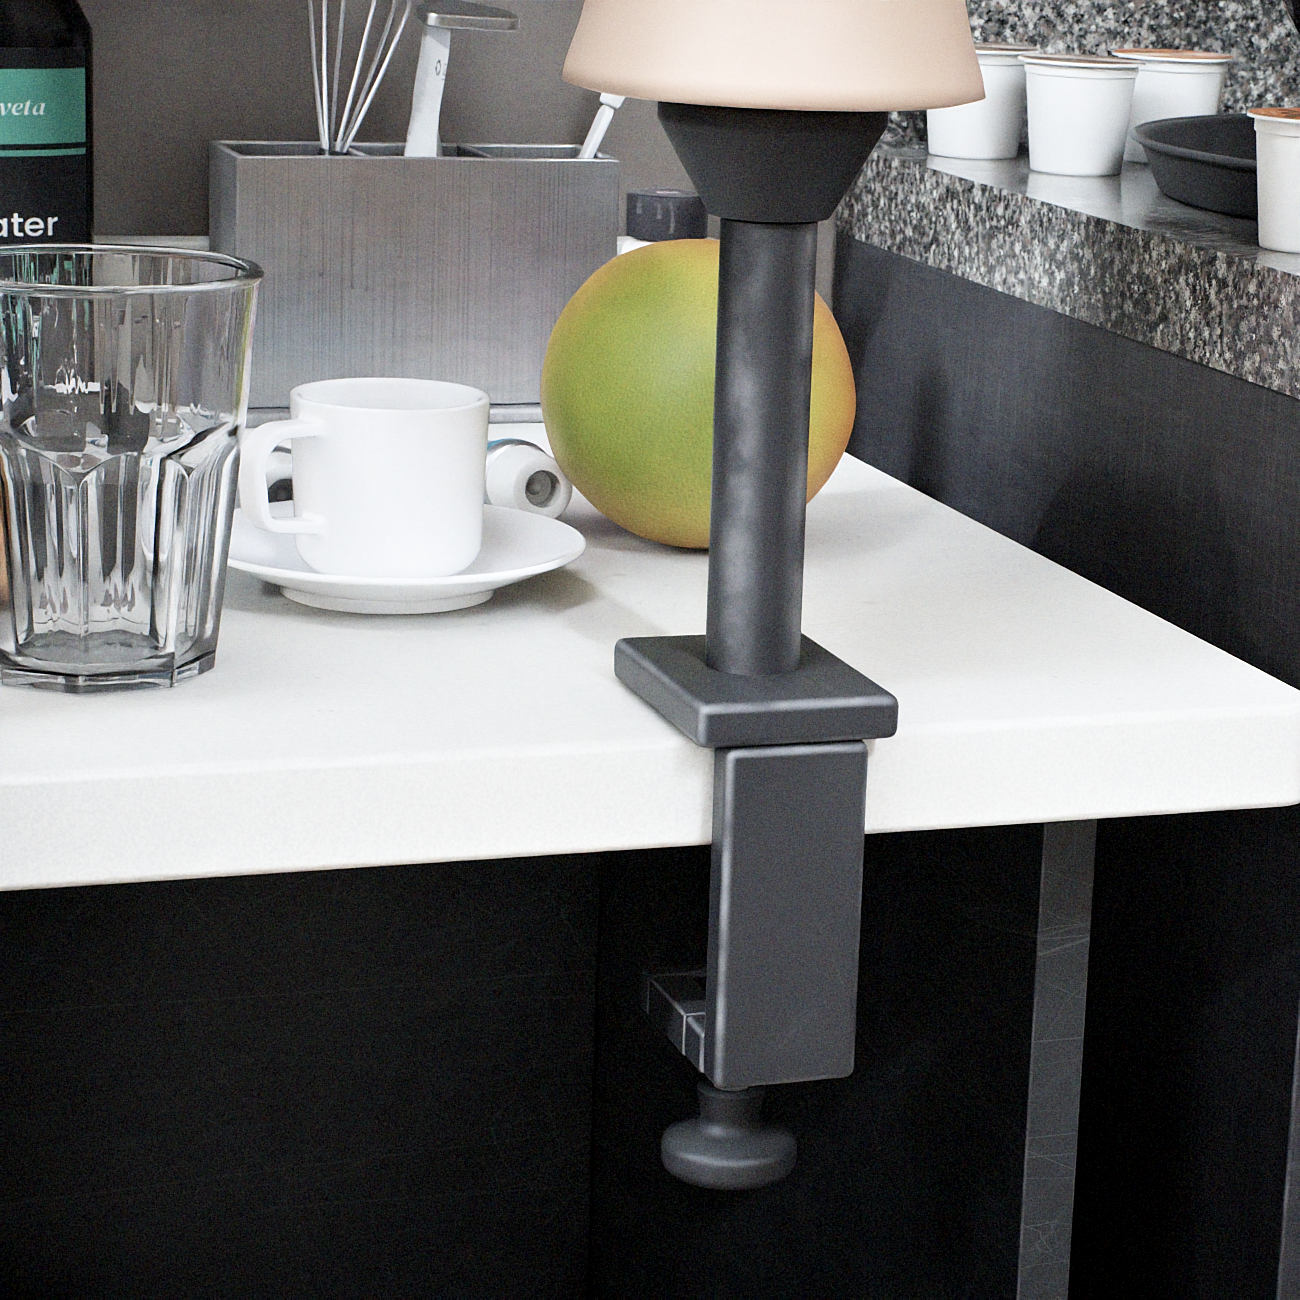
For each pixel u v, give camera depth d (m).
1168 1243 1.210
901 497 1.234
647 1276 1.446
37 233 1.268
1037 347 1.285
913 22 0.855
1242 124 1.419
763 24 0.840
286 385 1.315
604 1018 1.490
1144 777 0.953
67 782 0.844
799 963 0.909
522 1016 1.488
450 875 1.461
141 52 1.359
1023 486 1.302
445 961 1.470
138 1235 1.448
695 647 0.944
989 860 1.082
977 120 1.414
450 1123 1.487
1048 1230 1.074
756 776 0.892
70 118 1.268
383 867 1.450
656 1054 1.421
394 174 1.312
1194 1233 1.191
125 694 0.917
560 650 0.987
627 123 1.437
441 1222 1.497
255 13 1.371
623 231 1.447
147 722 0.891
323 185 1.303
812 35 0.841
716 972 0.904
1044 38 1.471
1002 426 1.318
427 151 1.320
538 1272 1.519
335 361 1.320
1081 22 1.476
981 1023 1.093
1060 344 1.265
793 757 0.895
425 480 1.017
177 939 1.424
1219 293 1.144
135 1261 1.450
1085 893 1.051
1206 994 1.174
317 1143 1.467
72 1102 1.424
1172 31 1.492
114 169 1.365
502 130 1.418
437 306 1.330
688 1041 0.929
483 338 1.339
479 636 0.999
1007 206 1.305
